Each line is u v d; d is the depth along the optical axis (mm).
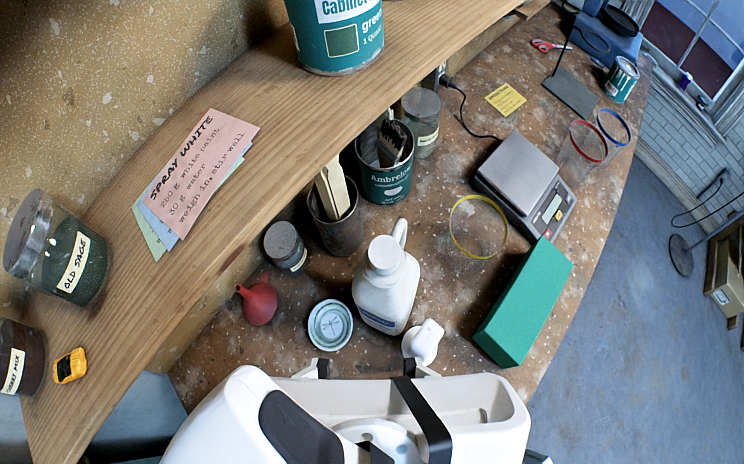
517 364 466
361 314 526
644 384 1202
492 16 345
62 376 181
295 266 601
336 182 480
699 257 1421
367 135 648
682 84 1155
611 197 665
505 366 519
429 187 707
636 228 1559
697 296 1324
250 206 244
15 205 178
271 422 70
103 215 261
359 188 720
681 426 1052
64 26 148
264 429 67
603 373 1271
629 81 710
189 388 564
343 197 524
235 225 239
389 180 606
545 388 1291
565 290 588
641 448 1072
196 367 582
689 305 1314
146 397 617
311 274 647
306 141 266
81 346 204
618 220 1592
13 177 165
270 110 288
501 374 539
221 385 72
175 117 305
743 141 926
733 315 1157
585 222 644
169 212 245
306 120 277
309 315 613
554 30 972
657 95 1380
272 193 247
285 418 76
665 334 1281
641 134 1662
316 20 242
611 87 780
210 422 66
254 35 337
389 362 568
